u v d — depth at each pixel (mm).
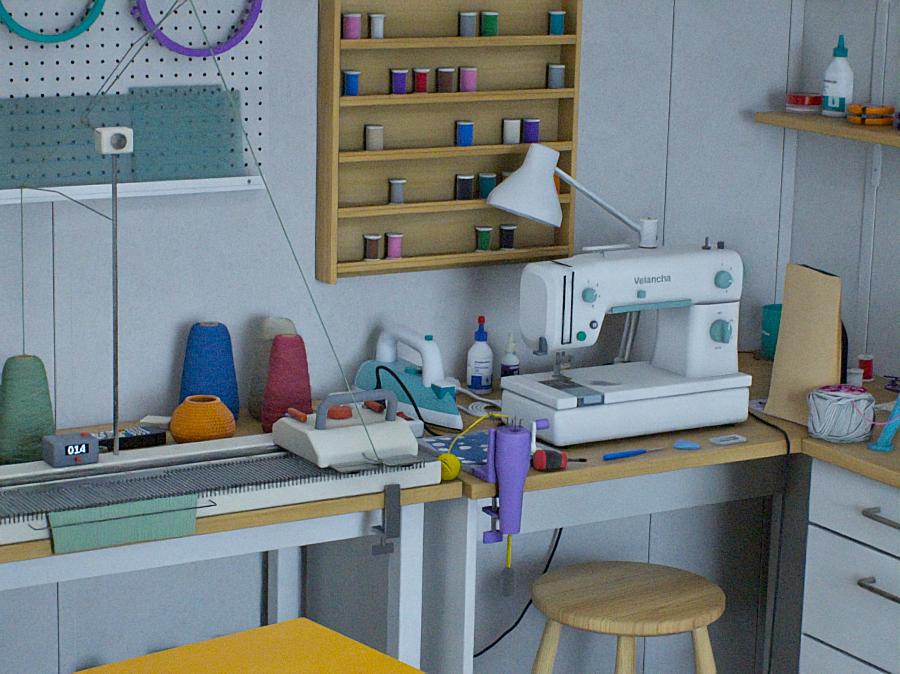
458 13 3869
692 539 4392
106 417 3682
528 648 4232
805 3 4275
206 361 3620
